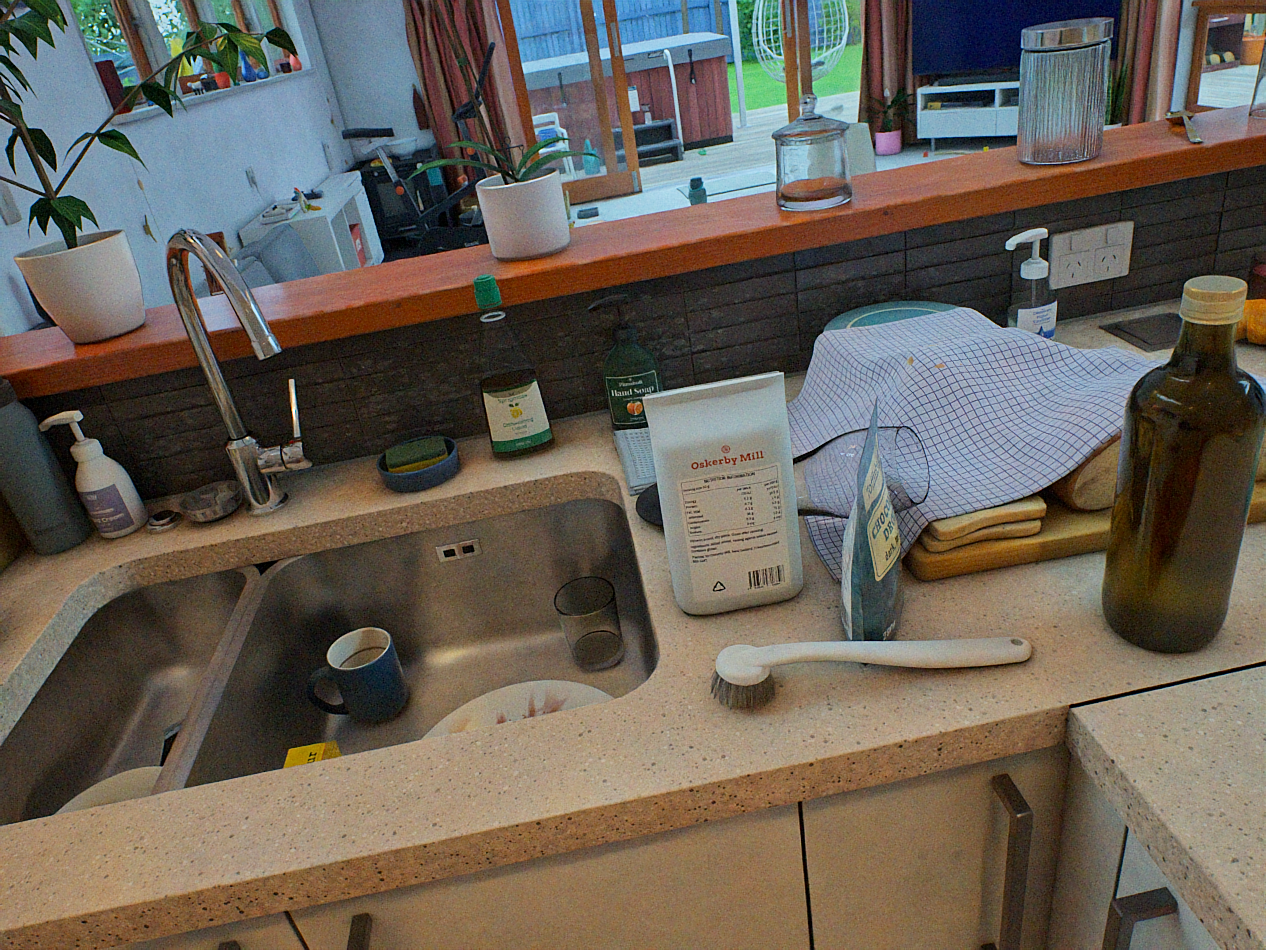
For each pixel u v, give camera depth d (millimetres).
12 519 1103
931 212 1108
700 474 718
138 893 613
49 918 605
